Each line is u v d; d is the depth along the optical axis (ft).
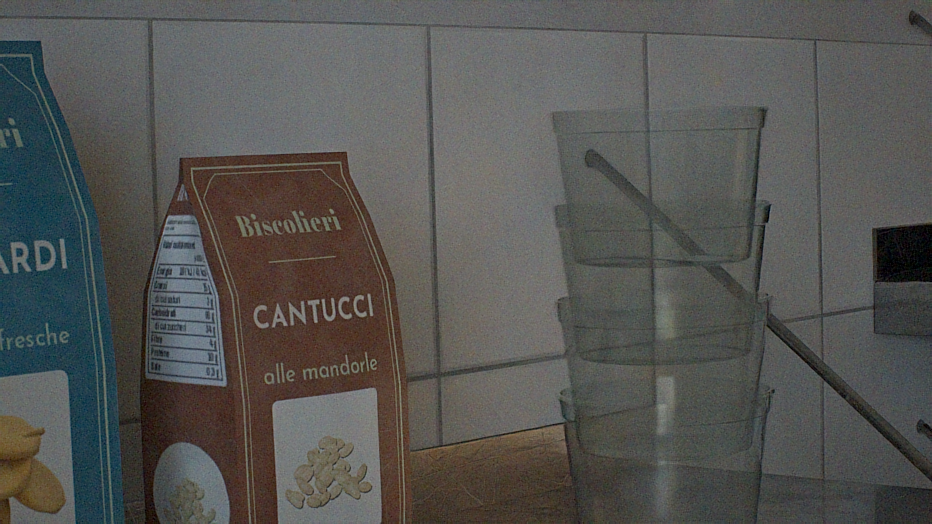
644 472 4.171
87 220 2.572
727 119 4.437
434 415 3.764
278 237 2.874
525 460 3.936
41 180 2.541
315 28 3.526
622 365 4.175
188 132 3.320
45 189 2.540
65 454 2.520
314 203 2.960
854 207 4.833
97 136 3.181
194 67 3.326
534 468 3.956
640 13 4.203
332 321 2.892
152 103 3.263
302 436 2.840
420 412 3.736
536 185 3.967
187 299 2.818
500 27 3.882
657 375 4.264
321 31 3.537
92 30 3.169
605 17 4.118
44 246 2.513
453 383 3.801
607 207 4.130
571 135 4.043
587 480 4.078
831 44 4.750
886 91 4.940
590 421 4.081
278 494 2.809
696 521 3.617
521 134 3.932
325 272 2.904
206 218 2.803
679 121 4.307
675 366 4.310
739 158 4.473
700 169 4.365
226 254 2.796
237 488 2.761
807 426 4.697
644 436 4.213
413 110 3.710
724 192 4.432
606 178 4.127
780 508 3.708
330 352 2.882
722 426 4.442
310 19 3.517
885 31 4.935
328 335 2.883
